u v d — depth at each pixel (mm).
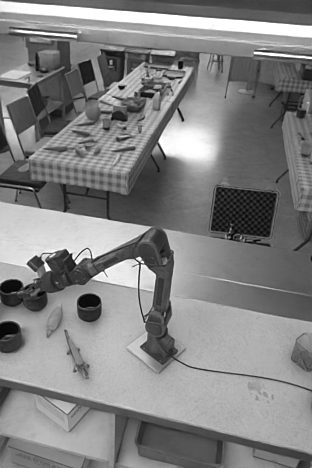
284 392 1231
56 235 1861
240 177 4613
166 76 5296
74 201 3978
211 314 1490
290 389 1241
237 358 1329
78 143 3269
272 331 1435
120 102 4259
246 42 965
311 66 5454
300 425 1145
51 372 1250
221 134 5752
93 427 1553
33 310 1438
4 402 1621
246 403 1194
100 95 5443
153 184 4363
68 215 2010
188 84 5451
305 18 930
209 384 1242
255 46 965
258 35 967
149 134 3517
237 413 1166
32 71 5198
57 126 4377
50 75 5094
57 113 6033
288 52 908
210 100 7160
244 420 1149
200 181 4479
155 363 1286
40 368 1260
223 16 967
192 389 1224
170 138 5524
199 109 6687
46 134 4255
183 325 1438
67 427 1517
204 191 4287
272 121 6352
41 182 3296
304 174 2987
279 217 3915
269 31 959
